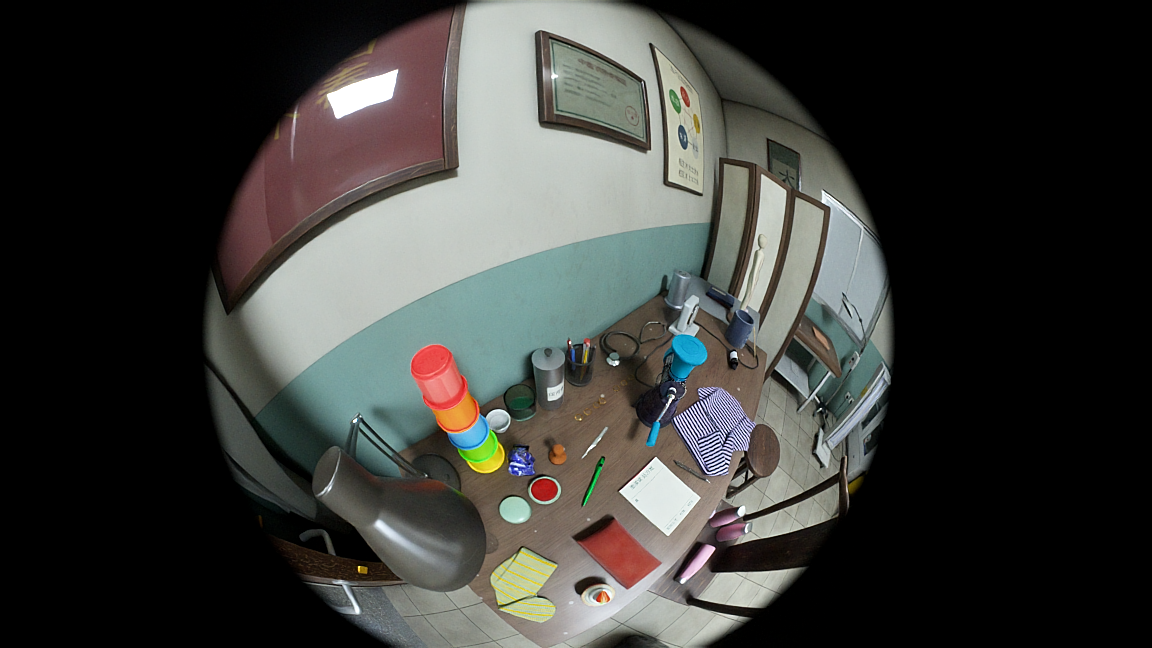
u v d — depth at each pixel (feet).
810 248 1.583
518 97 0.767
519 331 1.924
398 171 0.672
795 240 2.000
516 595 0.692
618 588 0.697
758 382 1.941
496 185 1.142
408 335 1.273
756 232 2.699
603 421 1.901
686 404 1.926
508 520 1.212
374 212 0.760
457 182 0.982
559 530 1.177
